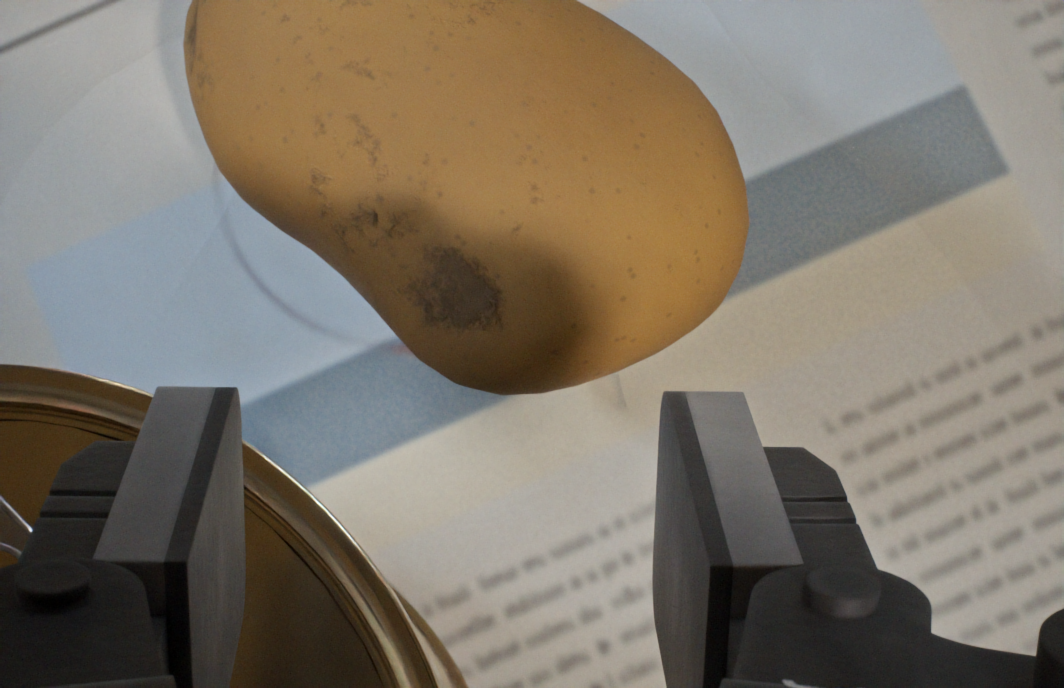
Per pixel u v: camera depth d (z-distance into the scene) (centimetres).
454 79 28.1
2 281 33.1
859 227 32.9
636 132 28.6
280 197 29.3
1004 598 31.6
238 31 29.1
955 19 33.6
